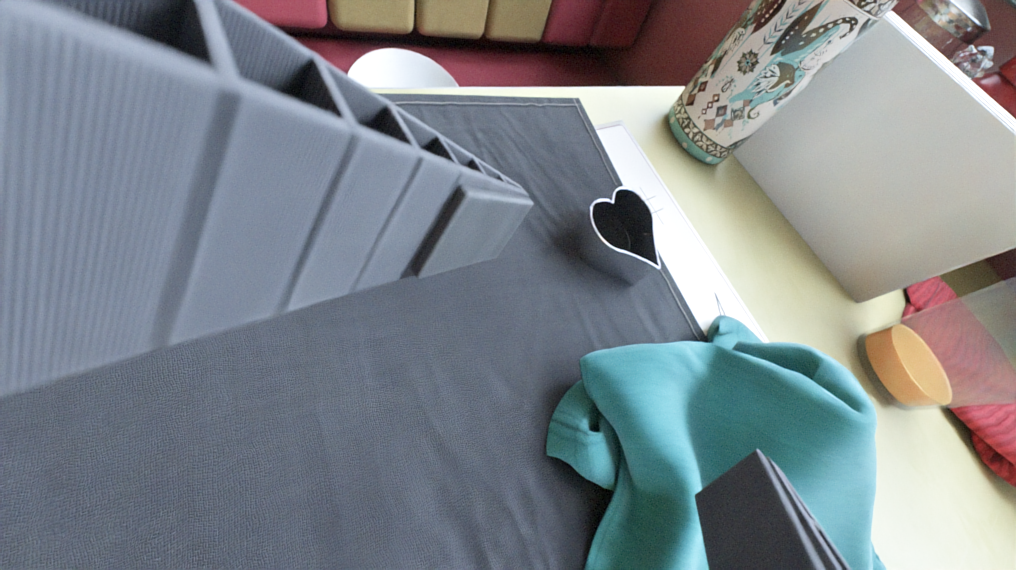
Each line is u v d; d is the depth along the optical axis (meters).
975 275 0.411
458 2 0.614
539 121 0.266
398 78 0.567
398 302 0.169
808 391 0.142
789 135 0.305
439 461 0.145
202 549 0.112
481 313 0.180
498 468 0.151
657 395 0.154
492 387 0.166
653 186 0.279
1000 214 0.228
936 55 0.239
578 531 0.151
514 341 0.180
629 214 0.237
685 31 0.758
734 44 0.262
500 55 0.795
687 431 0.160
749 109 0.269
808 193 0.306
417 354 0.161
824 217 0.302
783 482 0.054
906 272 0.271
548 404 0.171
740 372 0.159
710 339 0.214
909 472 0.234
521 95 0.275
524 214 0.075
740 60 0.258
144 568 0.107
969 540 0.225
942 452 0.254
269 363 0.140
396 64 0.558
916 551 0.208
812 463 0.140
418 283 0.176
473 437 0.153
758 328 0.247
